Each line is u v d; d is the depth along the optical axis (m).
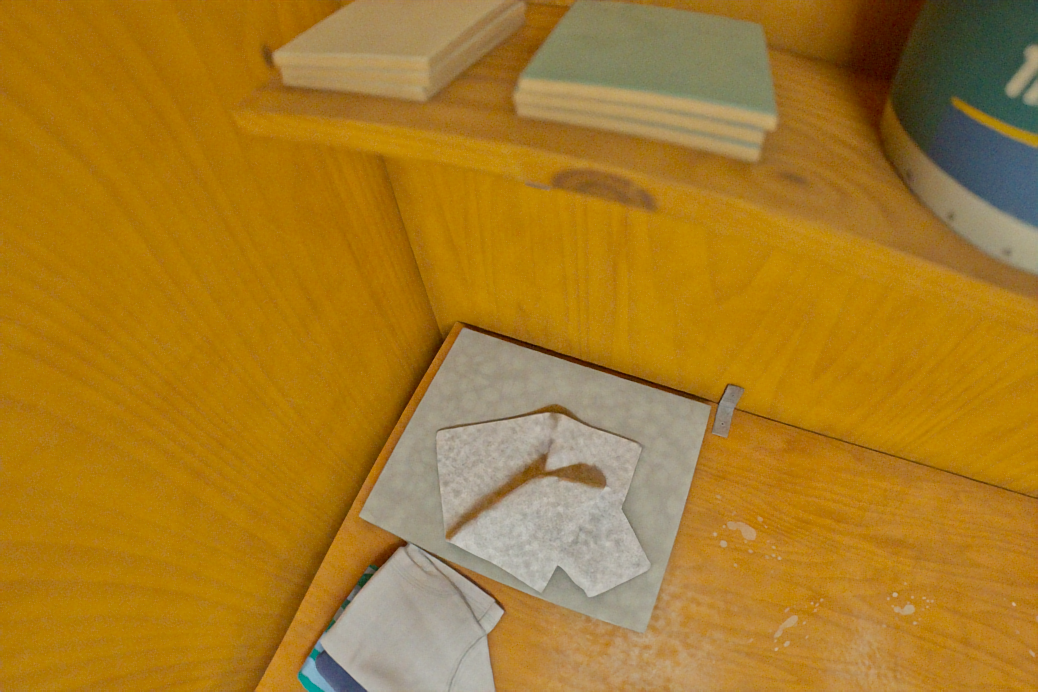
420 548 0.523
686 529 0.535
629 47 0.214
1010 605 0.459
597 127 0.211
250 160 0.332
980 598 0.463
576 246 0.499
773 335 0.493
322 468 0.540
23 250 0.213
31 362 0.227
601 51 0.211
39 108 0.206
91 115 0.222
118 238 0.251
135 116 0.240
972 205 0.165
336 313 0.499
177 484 0.335
